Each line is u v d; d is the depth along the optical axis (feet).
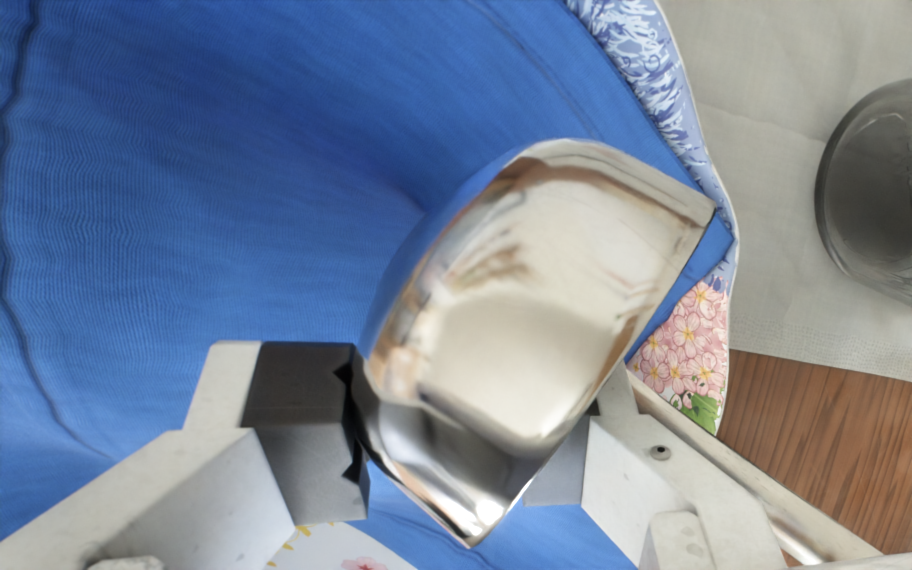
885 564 0.213
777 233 0.859
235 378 0.243
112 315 0.447
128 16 0.503
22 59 0.451
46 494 0.592
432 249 0.217
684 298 0.673
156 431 0.499
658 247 0.226
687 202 0.248
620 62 0.569
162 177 0.467
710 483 0.252
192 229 0.468
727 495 0.249
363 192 0.578
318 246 0.512
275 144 0.549
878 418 1.045
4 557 0.178
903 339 0.994
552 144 0.240
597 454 0.277
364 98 0.626
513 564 0.731
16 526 0.589
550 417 0.215
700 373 0.695
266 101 0.568
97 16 0.490
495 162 0.236
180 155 0.482
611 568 0.715
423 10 0.574
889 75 0.822
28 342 0.436
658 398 0.421
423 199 0.682
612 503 0.287
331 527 0.779
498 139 0.667
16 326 0.430
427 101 0.644
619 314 0.215
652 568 0.231
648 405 0.419
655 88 0.570
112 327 0.449
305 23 0.572
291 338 0.497
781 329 0.925
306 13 0.566
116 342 0.453
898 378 1.021
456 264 0.211
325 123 0.607
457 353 0.212
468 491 0.233
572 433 0.275
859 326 0.960
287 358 0.255
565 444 0.278
